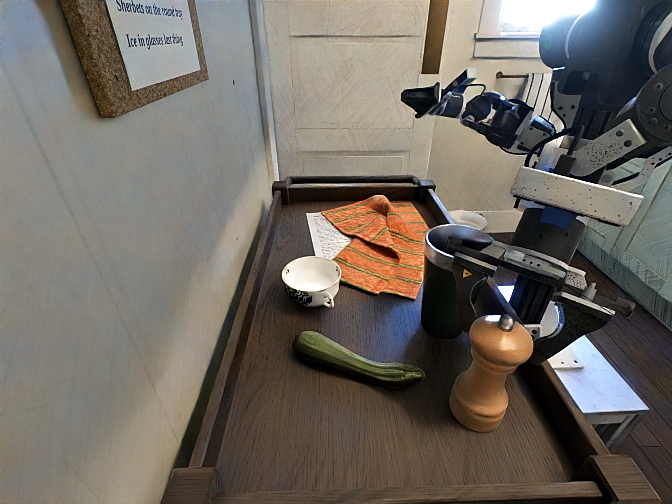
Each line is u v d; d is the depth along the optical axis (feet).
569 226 1.051
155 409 1.151
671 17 1.504
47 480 0.710
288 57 5.392
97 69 0.820
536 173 0.958
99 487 0.869
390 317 1.768
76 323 0.798
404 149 6.205
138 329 1.056
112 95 0.871
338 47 5.341
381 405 1.352
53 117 0.740
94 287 0.861
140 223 1.076
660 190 5.221
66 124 0.776
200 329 1.560
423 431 1.264
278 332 1.678
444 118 6.496
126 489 0.982
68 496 0.766
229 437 1.244
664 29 1.526
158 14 1.107
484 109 2.716
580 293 1.062
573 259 6.925
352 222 2.614
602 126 2.016
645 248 5.482
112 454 0.922
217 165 1.834
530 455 1.193
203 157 1.629
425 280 1.547
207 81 1.699
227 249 1.993
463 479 1.129
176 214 1.331
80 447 0.805
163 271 1.220
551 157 1.061
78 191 0.811
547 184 0.948
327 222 2.643
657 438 3.878
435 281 1.474
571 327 1.055
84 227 0.829
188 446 1.411
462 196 7.387
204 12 1.671
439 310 1.543
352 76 5.563
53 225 0.735
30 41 0.685
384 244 2.193
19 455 0.648
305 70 5.508
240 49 2.363
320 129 5.996
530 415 1.318
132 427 1.016
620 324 5.388
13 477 0.635
